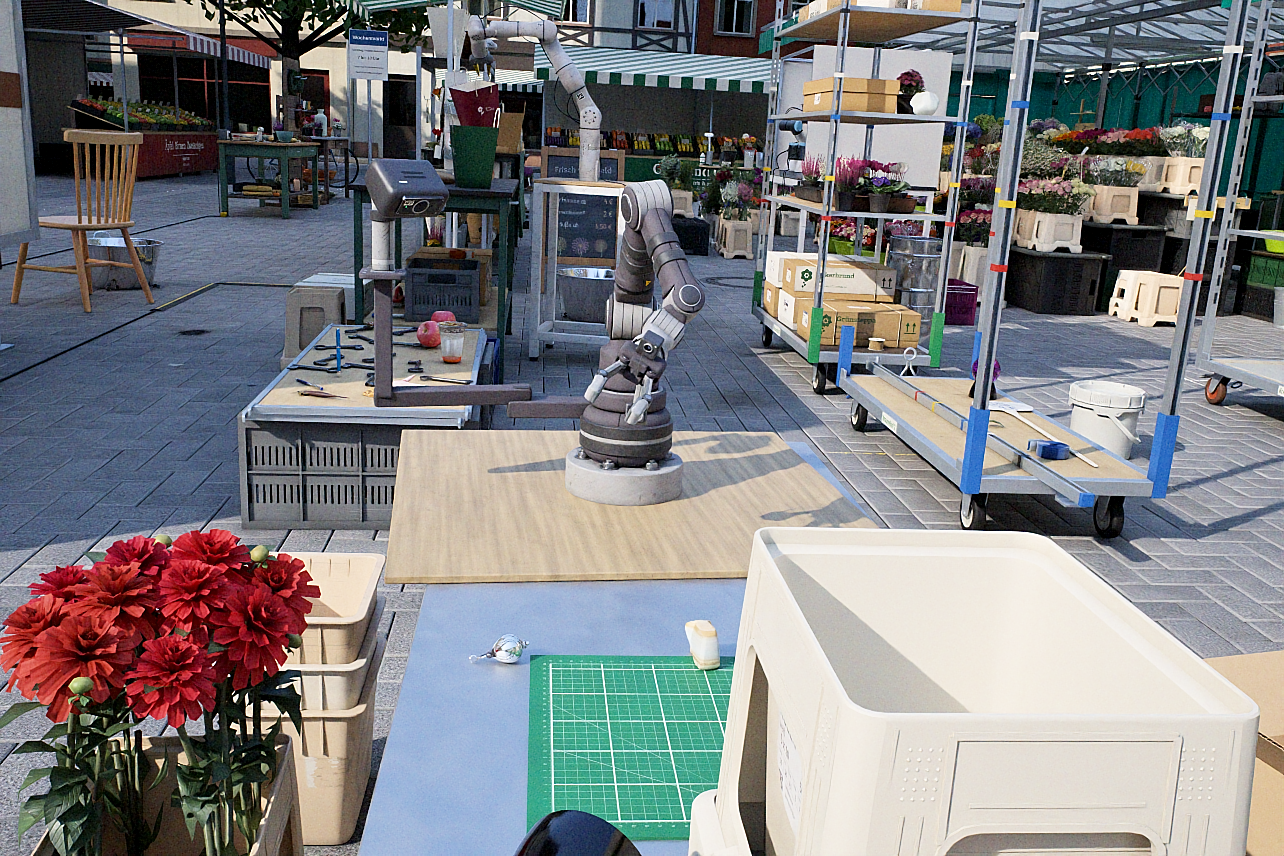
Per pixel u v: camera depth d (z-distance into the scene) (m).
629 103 23.493
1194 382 5.599
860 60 7.481
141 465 3.365
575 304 6.364
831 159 4.524
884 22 4.782
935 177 7.712
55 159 18.760
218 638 1.069
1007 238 2.830
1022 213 8.129
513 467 1.697
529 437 1.870
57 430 3.675
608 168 7.492
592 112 5.050
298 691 1.545
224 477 3.283
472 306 4.630
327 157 14.638
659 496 1.560
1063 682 0.688
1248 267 8.336
